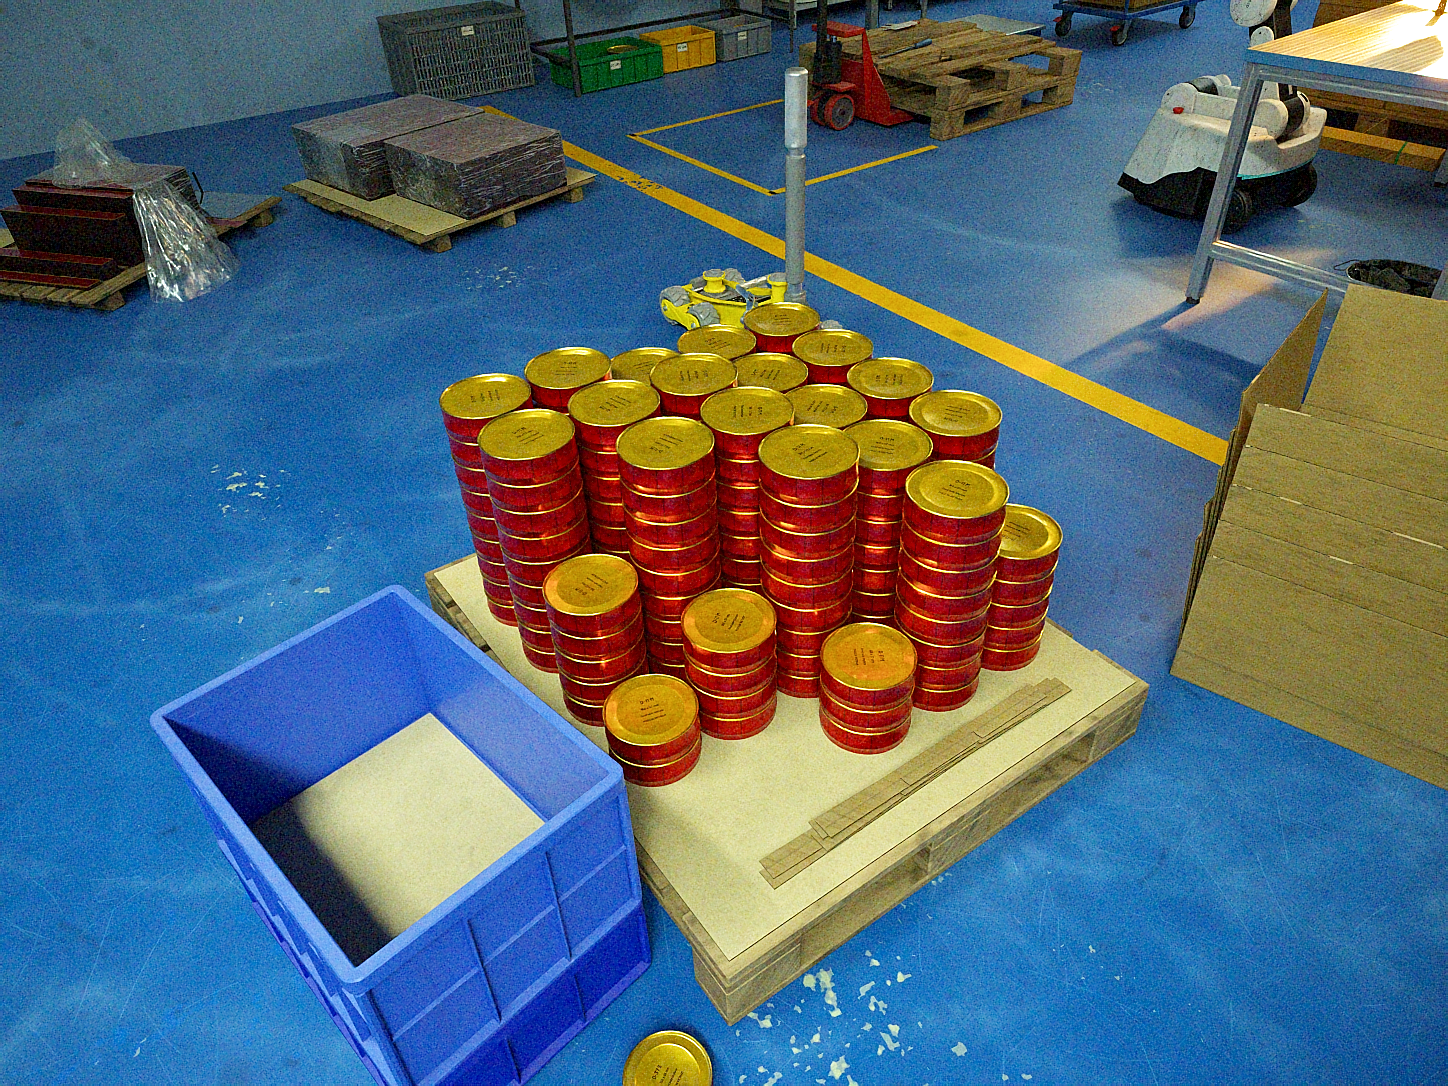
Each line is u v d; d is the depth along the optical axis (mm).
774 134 5420
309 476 2894
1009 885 1755
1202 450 2815
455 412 1836
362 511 2744
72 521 2760
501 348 3504
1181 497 2643
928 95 5365
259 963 1698
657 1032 1530
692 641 1733
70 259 3910
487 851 1616
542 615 1910
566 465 1748
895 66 5302
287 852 1632
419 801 1702
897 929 1697
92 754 2085
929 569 1692
